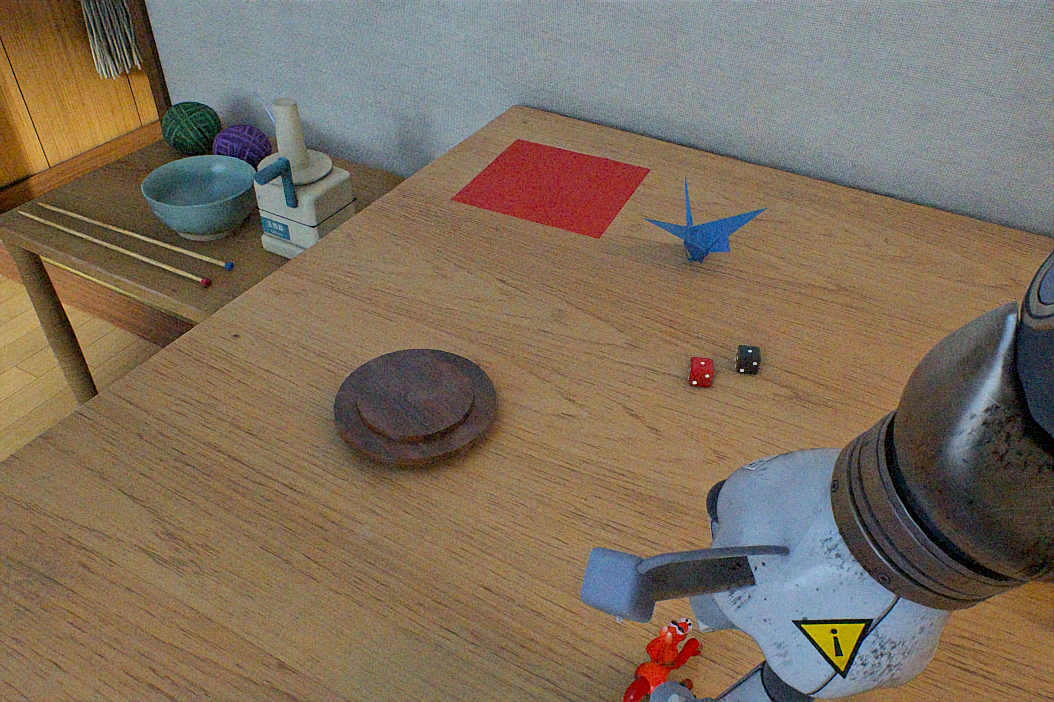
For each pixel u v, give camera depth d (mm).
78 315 1857
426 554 475
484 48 987
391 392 547
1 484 505
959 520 208
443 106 1065
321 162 939
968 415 199
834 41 794
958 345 208
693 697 359
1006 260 745
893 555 233
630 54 902
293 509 497
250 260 968
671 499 513
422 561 471
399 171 1167
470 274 700
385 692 410
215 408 563
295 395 576
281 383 585
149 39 1251
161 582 455
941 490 207
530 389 589
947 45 750
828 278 713
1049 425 187
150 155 1167
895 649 256
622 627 442
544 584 462
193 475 516
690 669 425
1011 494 201
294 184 903
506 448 543
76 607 441
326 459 530
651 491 518
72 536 477
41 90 2157
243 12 1141
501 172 846
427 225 760
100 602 444
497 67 993
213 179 1054
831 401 589
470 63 1008
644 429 561
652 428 562
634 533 492
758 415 575
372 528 488
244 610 443
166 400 568
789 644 266
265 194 921
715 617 293
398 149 1144
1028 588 470
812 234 770
